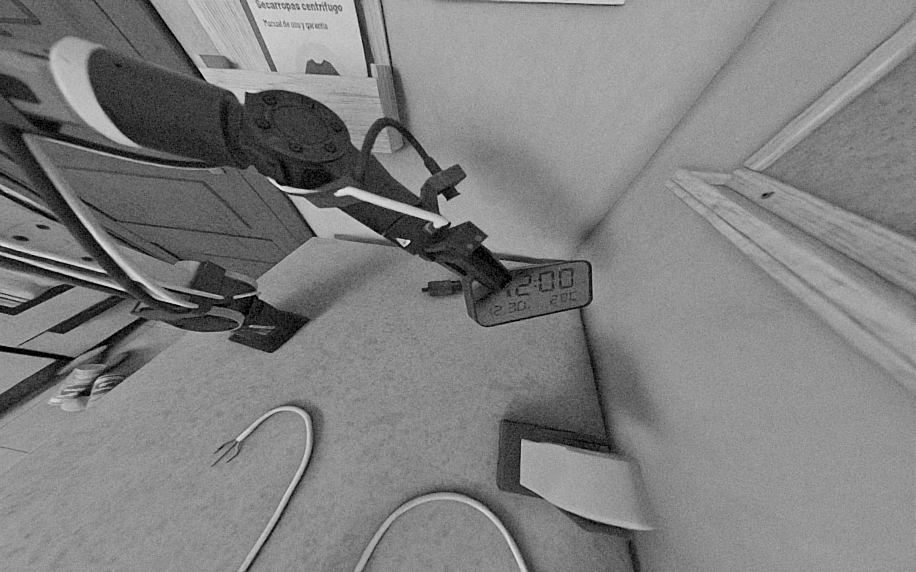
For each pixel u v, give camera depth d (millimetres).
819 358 145
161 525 230
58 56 105
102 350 996
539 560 223
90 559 213
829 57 176
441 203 514
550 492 180
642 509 159
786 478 147
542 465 198
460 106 349
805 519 136
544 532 237
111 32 337
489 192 471
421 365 364
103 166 592
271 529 228
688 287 247
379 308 445
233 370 346
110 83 113
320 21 280
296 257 548
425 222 191
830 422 135
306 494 250
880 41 152
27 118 128
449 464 275
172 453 271
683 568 190
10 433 813
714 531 176
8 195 764
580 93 315
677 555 197
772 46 221
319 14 275
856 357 132
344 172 160
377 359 368
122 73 114
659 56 274
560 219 501
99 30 337
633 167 386
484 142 389
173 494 246
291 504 244
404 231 191
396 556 222
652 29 258
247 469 264
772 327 171
